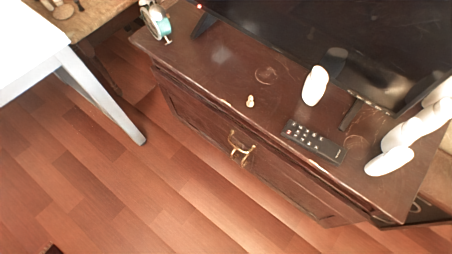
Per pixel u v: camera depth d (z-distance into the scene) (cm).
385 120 65.1
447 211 71.1
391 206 55.4
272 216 113.6
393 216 54.5
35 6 104.4
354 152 61.1
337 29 51.8
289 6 55.1
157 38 74.5
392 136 56.5
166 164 124.2
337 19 50.1
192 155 126.4
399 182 57.8
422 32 42.1
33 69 64.3
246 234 110.2
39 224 111.5
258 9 61.6
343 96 68.3
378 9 43.8
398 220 54.2
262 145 78.2
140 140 123.7
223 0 67.1
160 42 76.7
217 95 68.2
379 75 53.4
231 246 108.0
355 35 50.2
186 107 99.7
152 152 127.0
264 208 115.2
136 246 107.7
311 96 62.7
